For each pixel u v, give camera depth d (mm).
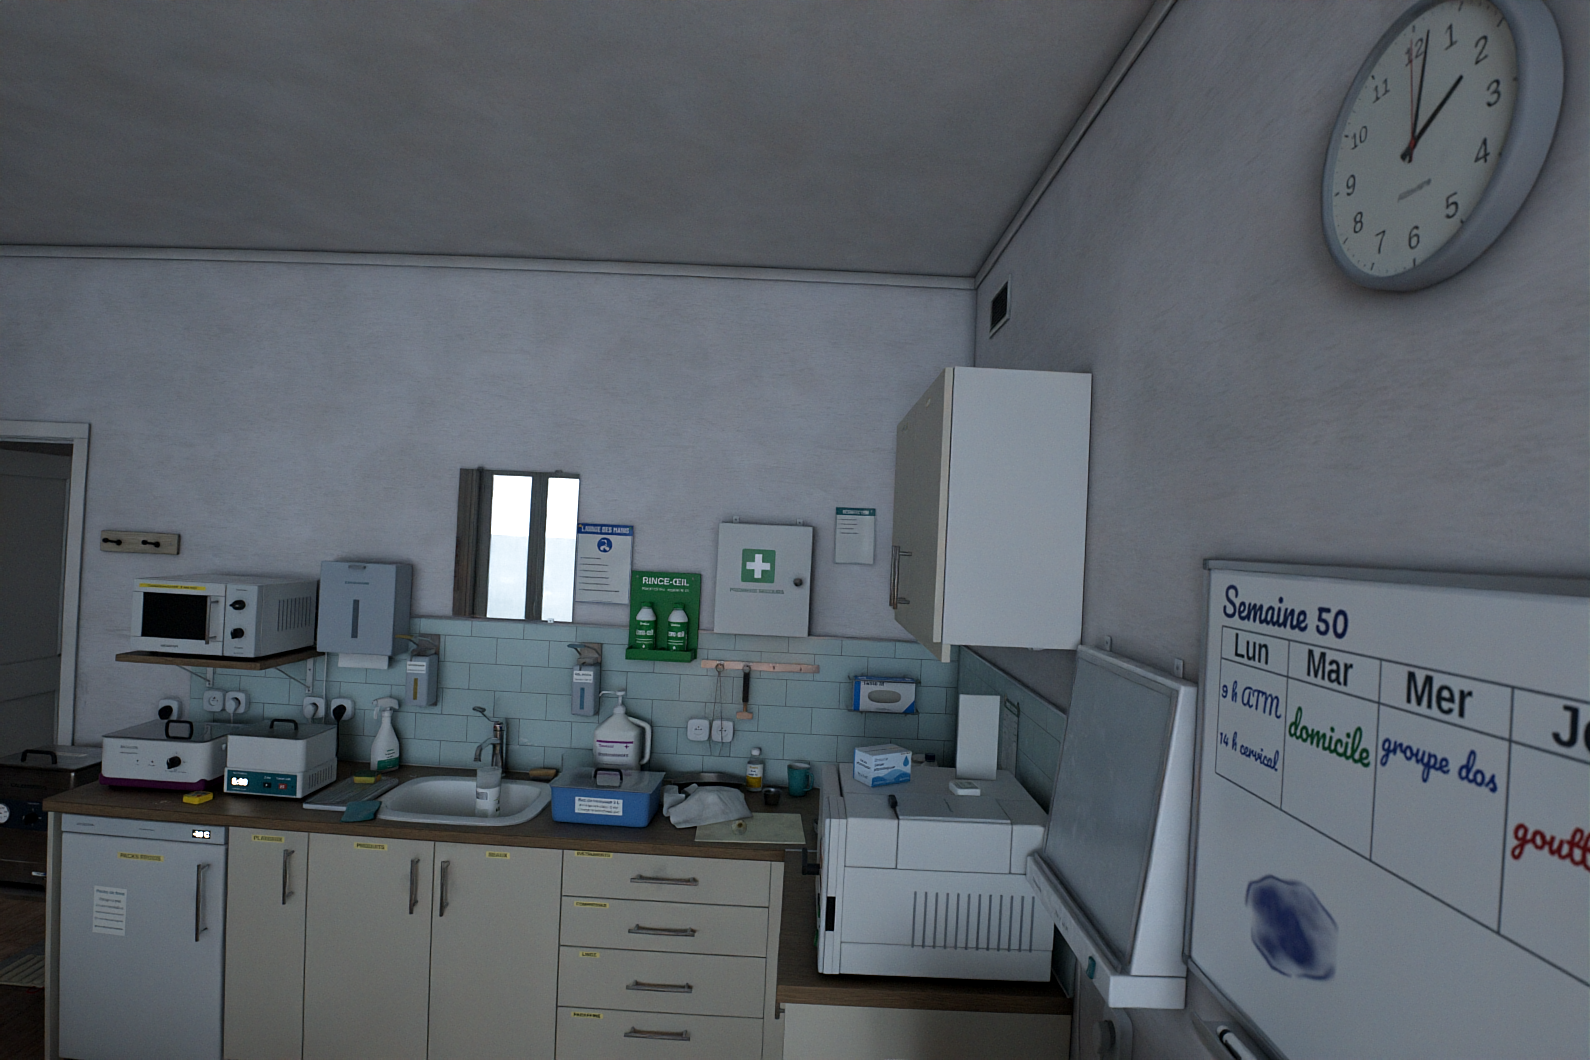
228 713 2996
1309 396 958
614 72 1753
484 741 2780
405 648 2973
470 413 3022
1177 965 1171
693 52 1667
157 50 1703
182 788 2522
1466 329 721
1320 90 952
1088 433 1721
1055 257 2030
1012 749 2169
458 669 2994
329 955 2410
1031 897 1664
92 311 3039
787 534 2866
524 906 2409
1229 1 1180
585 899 2408
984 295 2875
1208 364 1214
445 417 3022
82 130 2081
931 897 1666
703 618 3003
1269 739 986
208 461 3025
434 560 3013
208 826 2415
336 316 3032
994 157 2063
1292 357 997
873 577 3001
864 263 2919
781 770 2980
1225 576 1114
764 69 1719
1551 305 633
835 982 1659
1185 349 1293
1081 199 1843
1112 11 1465
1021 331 2337
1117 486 1557
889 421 3011
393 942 2409
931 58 1648
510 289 3030
